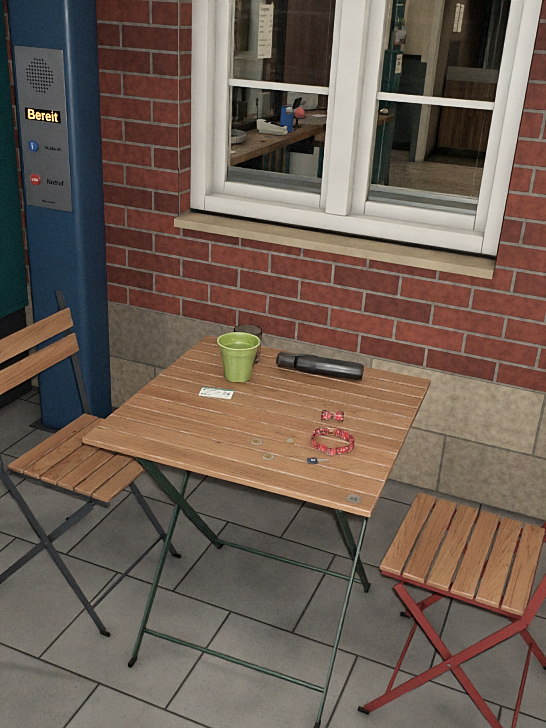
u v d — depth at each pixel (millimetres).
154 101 2912
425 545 1996
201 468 1769
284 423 1971
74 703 2069
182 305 3193
